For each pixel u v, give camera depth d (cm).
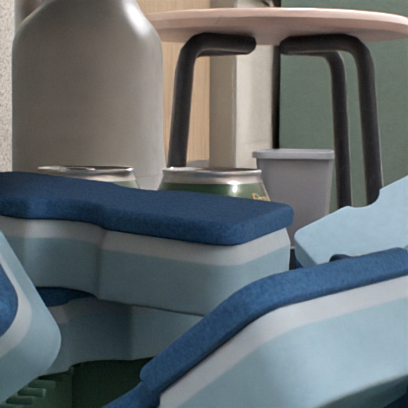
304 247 87.2
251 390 28.6
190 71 118.2
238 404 29.0
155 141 79.0
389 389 31.0
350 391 28.1
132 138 75.9
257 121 299.7
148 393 31.5
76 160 74.6
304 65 321.6
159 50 79.7
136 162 76.4
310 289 29.3
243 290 28.6
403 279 32.2
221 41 121.3
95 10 75.5
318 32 121.2
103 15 75.2
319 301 29.6
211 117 250.5
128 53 75.2
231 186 61.1
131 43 75.4
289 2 320.9
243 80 272.6
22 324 32.9
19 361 33.5
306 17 112.7
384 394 31.5
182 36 128.6
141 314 48.2
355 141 320.9
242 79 270.9
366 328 29.7
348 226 88.3
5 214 44.5
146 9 188.1
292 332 28.2
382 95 318.6
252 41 125.1
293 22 112.8
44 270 44.8
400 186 90.9
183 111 118.0
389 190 90.7
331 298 29.9
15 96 76.5
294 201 264.0
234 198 47.6
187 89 118.1
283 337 28.1
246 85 277.9
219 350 29.6
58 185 48.1
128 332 47.9
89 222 44.1
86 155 74.5
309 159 261.9
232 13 113.1
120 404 33.7
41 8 76.8
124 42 75.0
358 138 320.7
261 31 120.3
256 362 28.4
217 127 250.4
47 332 34.0
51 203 44.4
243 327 28.9
